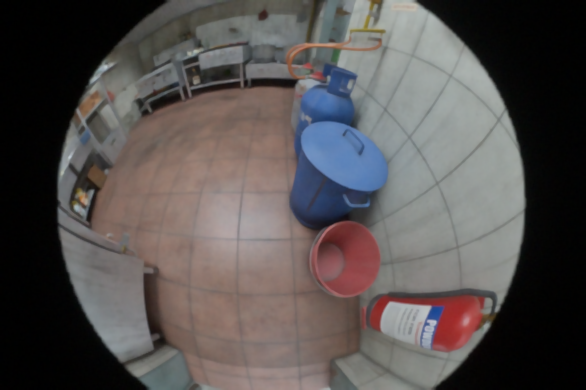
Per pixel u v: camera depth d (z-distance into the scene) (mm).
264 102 1425
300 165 496
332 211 535
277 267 664
